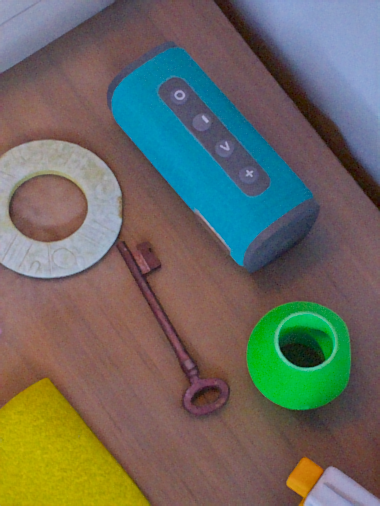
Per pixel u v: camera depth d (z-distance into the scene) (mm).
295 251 1088
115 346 1057
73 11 1128
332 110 1139
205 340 1060
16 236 1075
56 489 1006
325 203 1103
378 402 1047
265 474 1025
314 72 1129
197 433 1035
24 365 1049
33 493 1008
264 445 1033
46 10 1100
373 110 1072
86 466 1011
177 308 1069
